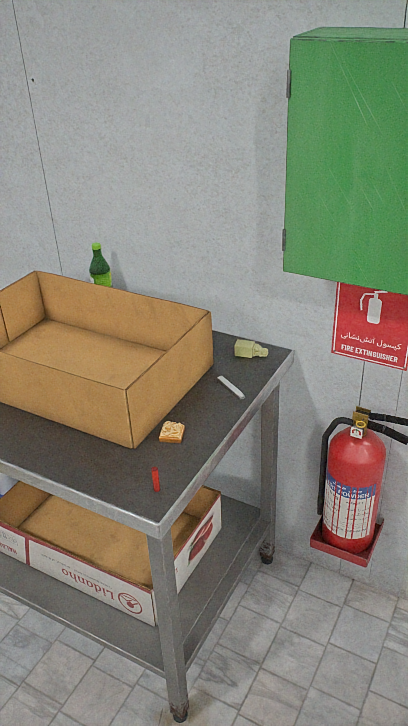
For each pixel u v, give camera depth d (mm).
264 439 1861
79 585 1827
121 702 1786
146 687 1820
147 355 1723
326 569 2135
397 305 1517
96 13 1515
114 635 1720
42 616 2026
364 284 1345
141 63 1524
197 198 1641
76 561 1760
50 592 1843
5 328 1777
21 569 1915
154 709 1766
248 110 1454
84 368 1681
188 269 1774
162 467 1358
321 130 1223
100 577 1738
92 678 1848
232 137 1507
